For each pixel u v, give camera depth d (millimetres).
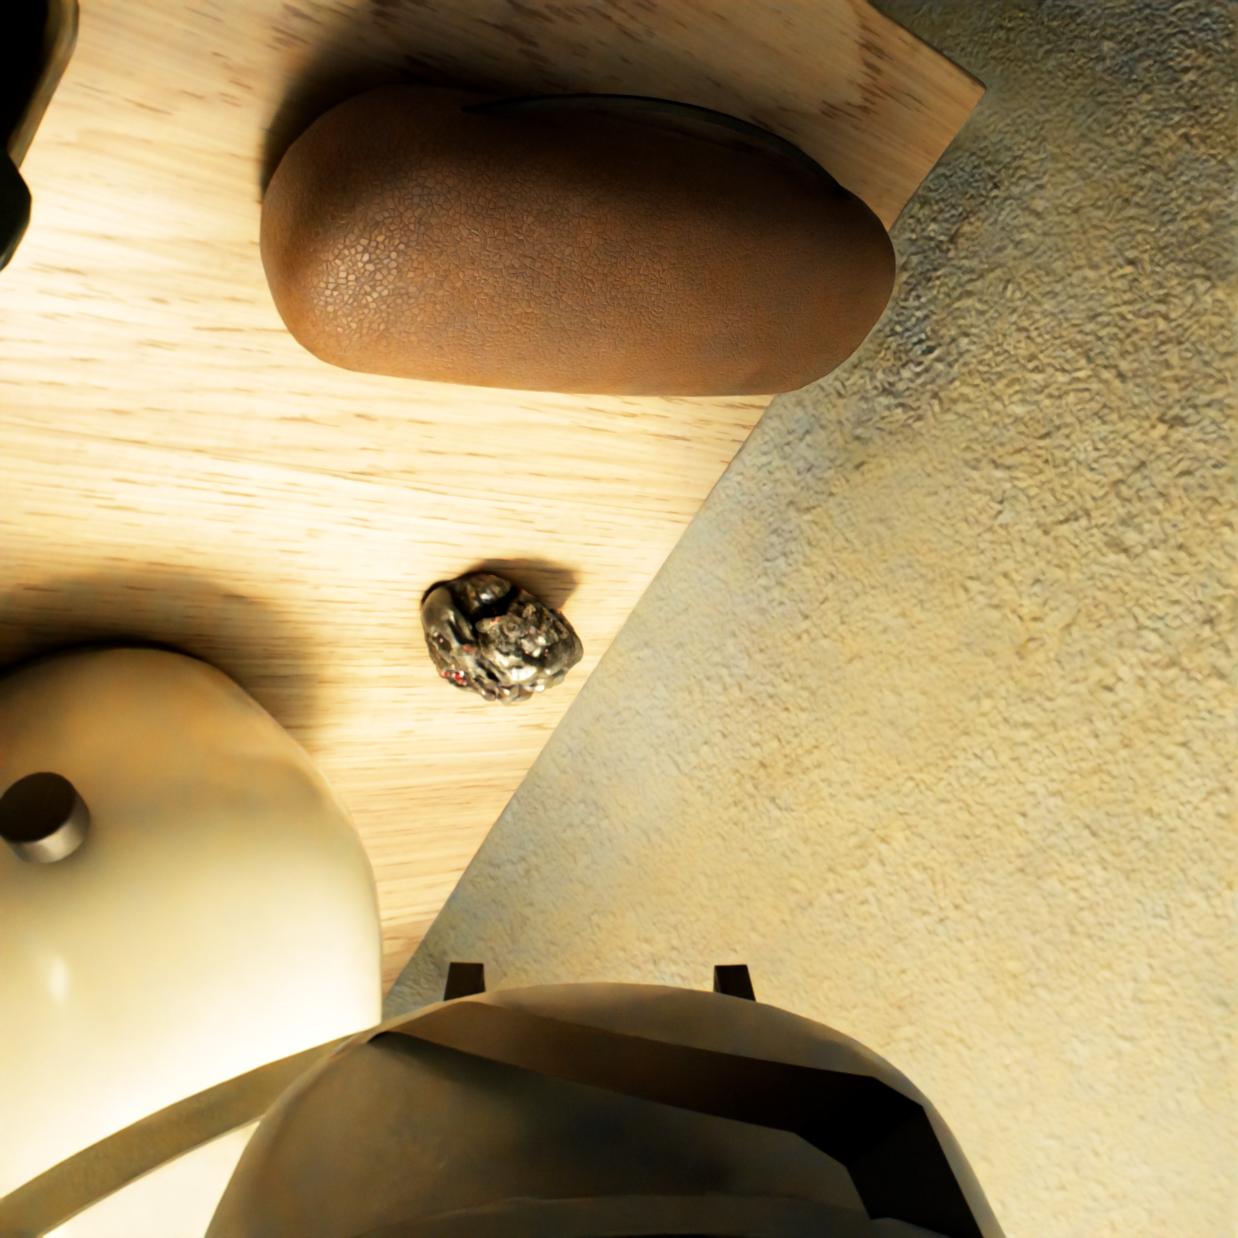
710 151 259
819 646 403
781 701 408
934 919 364
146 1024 186
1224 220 351
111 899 192
